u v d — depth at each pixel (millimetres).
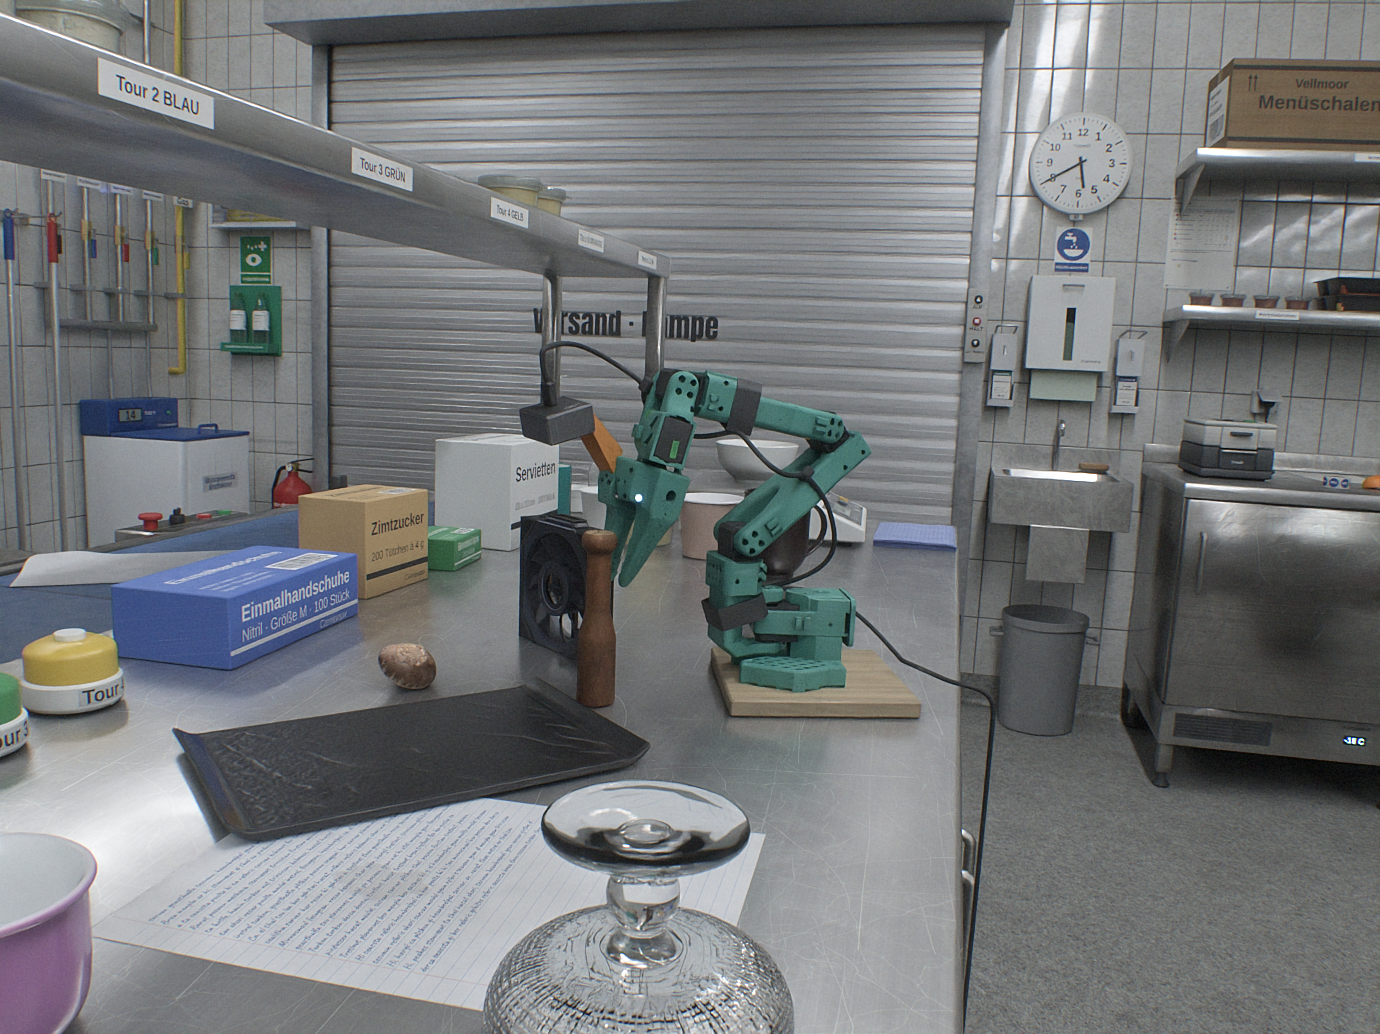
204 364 4381
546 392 817
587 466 3985
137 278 4070
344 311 4138
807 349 3731
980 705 3793
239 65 4157
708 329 3804
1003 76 3430
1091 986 2060
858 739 809
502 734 766
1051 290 3448
